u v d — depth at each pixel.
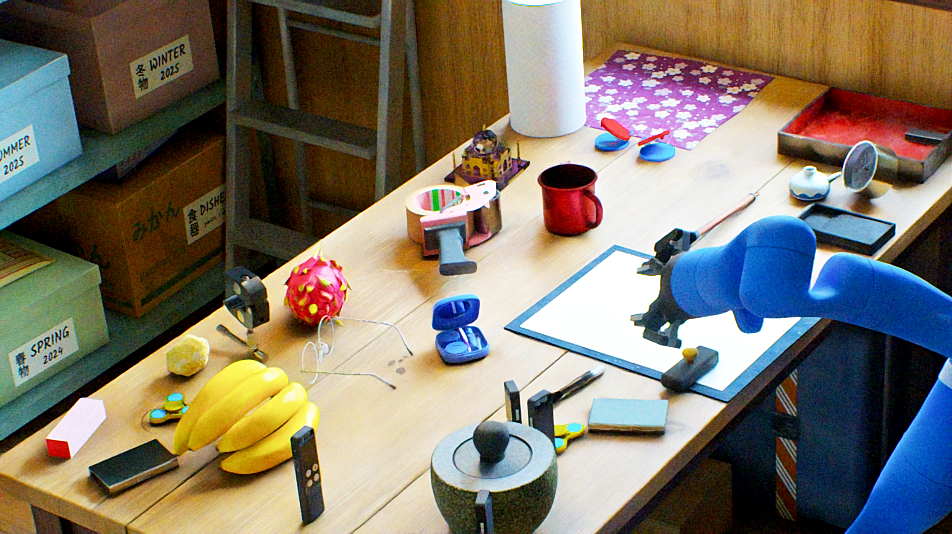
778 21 3.379
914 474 2.266
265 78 4.180
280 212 4.352
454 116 3.917
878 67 3.308
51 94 3.728
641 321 2.319
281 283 2.911
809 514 3.464
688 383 2.593
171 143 4.177
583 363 2.673
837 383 3.291
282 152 4.257
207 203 4.185
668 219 2.998
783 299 2.013
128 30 3.854
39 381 3.897
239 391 2.506
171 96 3.995
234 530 2.408
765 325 2.717
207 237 4.213
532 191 3.104
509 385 2.410
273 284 2.910
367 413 2.605
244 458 2.488
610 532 2.390
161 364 2.742
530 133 3.264
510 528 2.305
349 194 4.197
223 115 4.311
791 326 2.712
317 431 2.577
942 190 3.019
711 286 2.115
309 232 4.236
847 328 3.257
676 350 2.678
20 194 3.707
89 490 2.499
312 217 4.299
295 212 4.323
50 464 2.553
